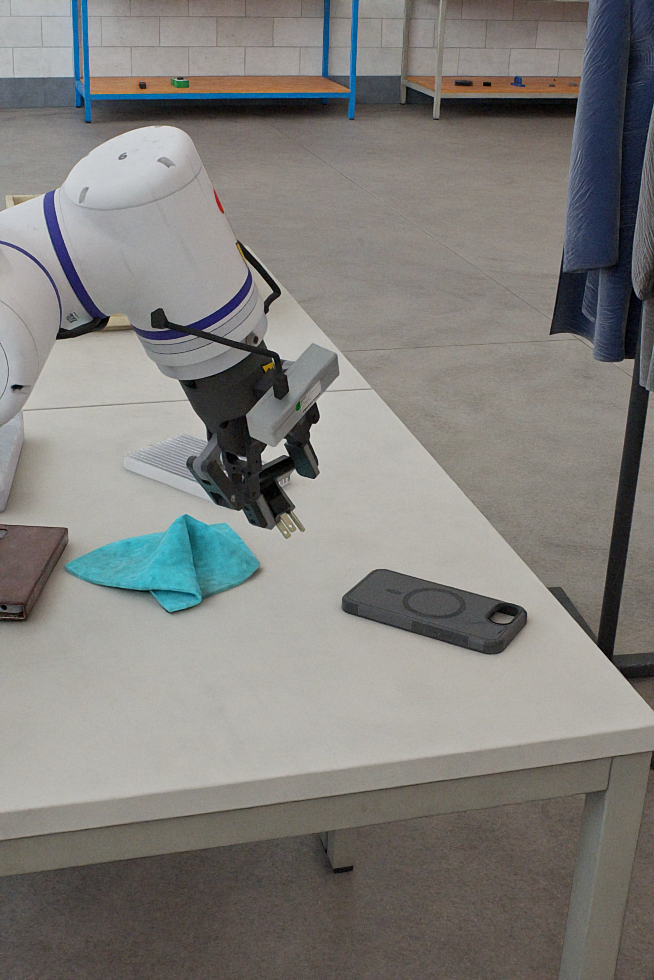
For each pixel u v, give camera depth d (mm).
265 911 1886
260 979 1765
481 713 1020
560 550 2982
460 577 1227
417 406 3810
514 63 9752
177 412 1598
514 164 7492
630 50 2060
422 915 1888
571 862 2002
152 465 1414
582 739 999
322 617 1151
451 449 3517
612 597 2396
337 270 5193
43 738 973
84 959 1788
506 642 1109
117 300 958
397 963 1799
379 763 959
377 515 1345
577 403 3874
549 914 1896
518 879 1964
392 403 3827
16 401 819
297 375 1019
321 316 4609
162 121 8575
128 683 1045
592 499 3245
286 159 7413
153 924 1855
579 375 4108
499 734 995
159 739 976
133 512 1335
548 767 1007
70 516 1322
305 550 1268
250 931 1848
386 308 4724
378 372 4076
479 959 1810
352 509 1357
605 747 1008
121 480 1407
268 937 1838
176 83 8596
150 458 1431
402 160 7493
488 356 4254
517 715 1019
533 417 3756
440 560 1257
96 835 926
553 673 1077
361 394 1675
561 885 1954
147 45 9044
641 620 2697
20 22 8774
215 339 958
